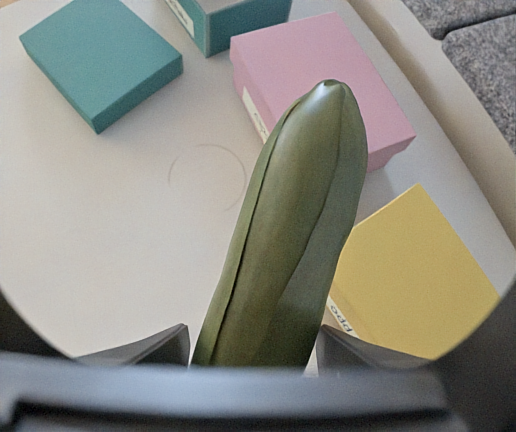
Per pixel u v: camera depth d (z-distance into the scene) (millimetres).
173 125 333
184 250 304
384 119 288
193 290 296
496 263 324
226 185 322
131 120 331
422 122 356
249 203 132
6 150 314
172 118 334
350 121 127
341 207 127
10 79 333
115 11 334
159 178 318
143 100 335
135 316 287
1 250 290
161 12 367
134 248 301
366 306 248
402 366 75
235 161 328
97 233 302
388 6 383
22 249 292
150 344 103
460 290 257
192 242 306
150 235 305
